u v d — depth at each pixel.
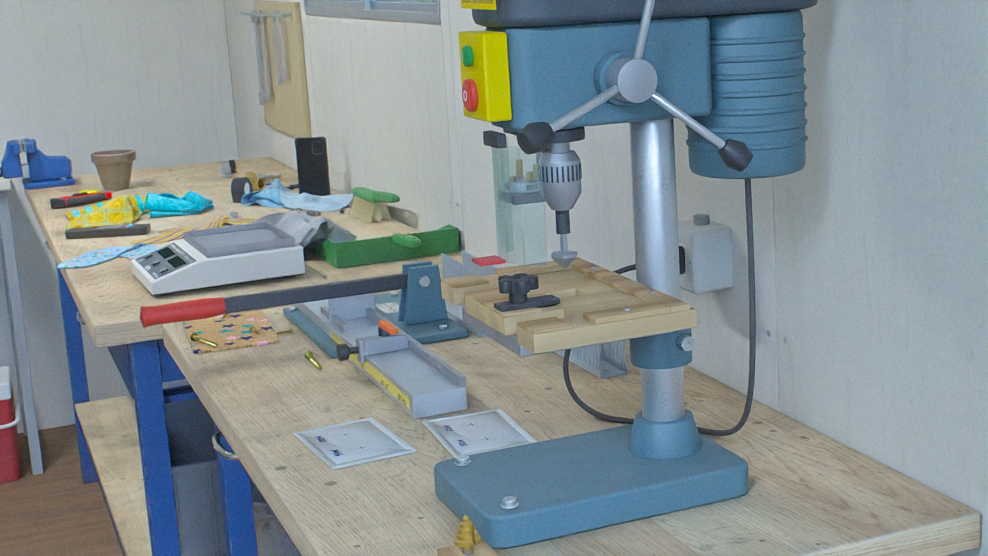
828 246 1.642
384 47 3.178
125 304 2.528
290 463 1.674
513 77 1.389
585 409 1.786
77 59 4.692
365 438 1.740
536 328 1.342
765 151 1.491
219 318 2.376
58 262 3.058
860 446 1.634
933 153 1.445
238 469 2.374
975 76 1.371
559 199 1.450
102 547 3.806
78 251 3.042
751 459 1.615
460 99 2.753
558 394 1.888
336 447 1.713
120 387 4.912
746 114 1.479
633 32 1.418
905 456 1.555
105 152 3.939
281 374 2.044
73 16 4.667
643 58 1.426
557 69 1.395
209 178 4.030
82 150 4.742
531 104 1.391
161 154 4.848
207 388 1.995
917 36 1.445
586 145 2.233
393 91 3.157
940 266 1.458
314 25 3.739
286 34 3.977
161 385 2.489
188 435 3.571
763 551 1.368
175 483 2.987
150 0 4.757
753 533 1.411
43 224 3.424
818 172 1.642
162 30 4.787
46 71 4.659
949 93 1.410
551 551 1.391
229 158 4.943
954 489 1.483
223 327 2.315
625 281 1.504
